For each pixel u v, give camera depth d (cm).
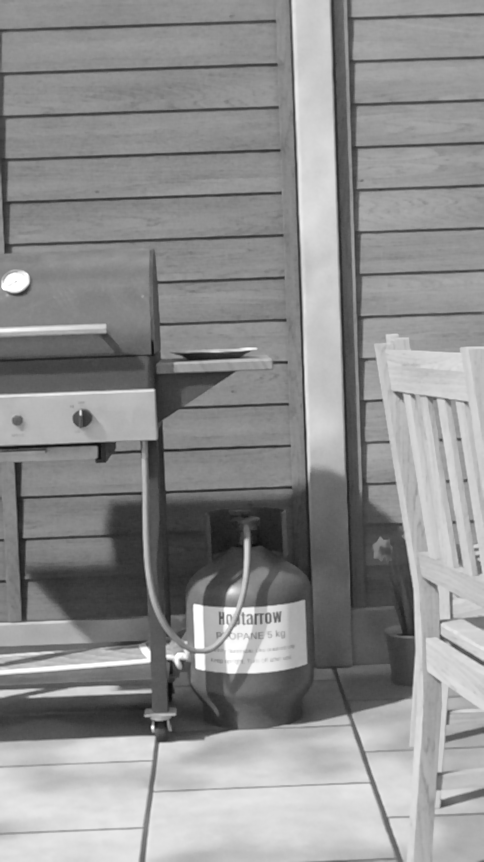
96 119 417.5
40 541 425.0
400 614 405.9
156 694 353.2
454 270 422.1
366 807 305.0
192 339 421.9
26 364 346.4
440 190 420.5
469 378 213.7
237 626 360.6
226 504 425.1
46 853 285.5
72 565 425.3
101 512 424.6
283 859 277.8
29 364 346.4
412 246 421.2
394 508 425.9
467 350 212.5
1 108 416.5
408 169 419.7
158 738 355.5
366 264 421.1
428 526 249.6
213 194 419.5
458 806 303.6
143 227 419.4
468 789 314.0
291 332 420.9
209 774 330.8
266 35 416.7
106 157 418.3
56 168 418.2
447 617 299.9
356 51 417.2
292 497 425.4
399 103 418.8
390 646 404.1
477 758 335.2
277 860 277.4
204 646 364.8
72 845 289.3
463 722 301.8
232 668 361.6
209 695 365.9
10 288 347.9
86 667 364.2
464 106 419.1
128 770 335.9
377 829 291.9
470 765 330.3
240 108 418.1
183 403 352.6
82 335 346.4
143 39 416.2
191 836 291.8
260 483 424.6
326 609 423.2
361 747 346.9
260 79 417.5
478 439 214.7
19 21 415.1
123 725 373.1
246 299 421.3
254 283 421.3
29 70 415.9
